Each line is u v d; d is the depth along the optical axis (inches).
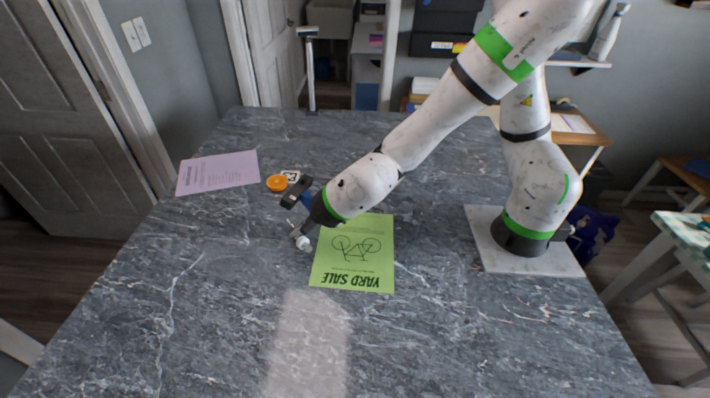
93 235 78.38
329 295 29.50
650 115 76.58
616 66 69.67
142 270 31.29
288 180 42.56
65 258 75.08
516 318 28.05
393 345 26.08
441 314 28.23
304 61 157.57
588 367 25.01
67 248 77.36
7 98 53.34
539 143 31.12
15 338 37.28
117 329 26.75
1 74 50.68
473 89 22.46
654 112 76.01
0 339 35.77
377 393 23.40
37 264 73.66
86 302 28.59
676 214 47.40
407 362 25.09
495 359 25.36
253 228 35.81
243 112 57.57
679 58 67.61
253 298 29.15
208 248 33.52
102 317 27.54
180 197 39.63
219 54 74.70
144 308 28.24
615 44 66.75
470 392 23.54
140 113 55.73
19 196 70.45
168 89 63.89
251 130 52.64
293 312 28.16
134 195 67.27
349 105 140.73
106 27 47.34
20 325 62.58
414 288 30.21
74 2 43.88
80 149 59.83
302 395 23.22
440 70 73.23
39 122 56.21
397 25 67.12
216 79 79.00
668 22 63.34
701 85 70.99
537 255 32.42
